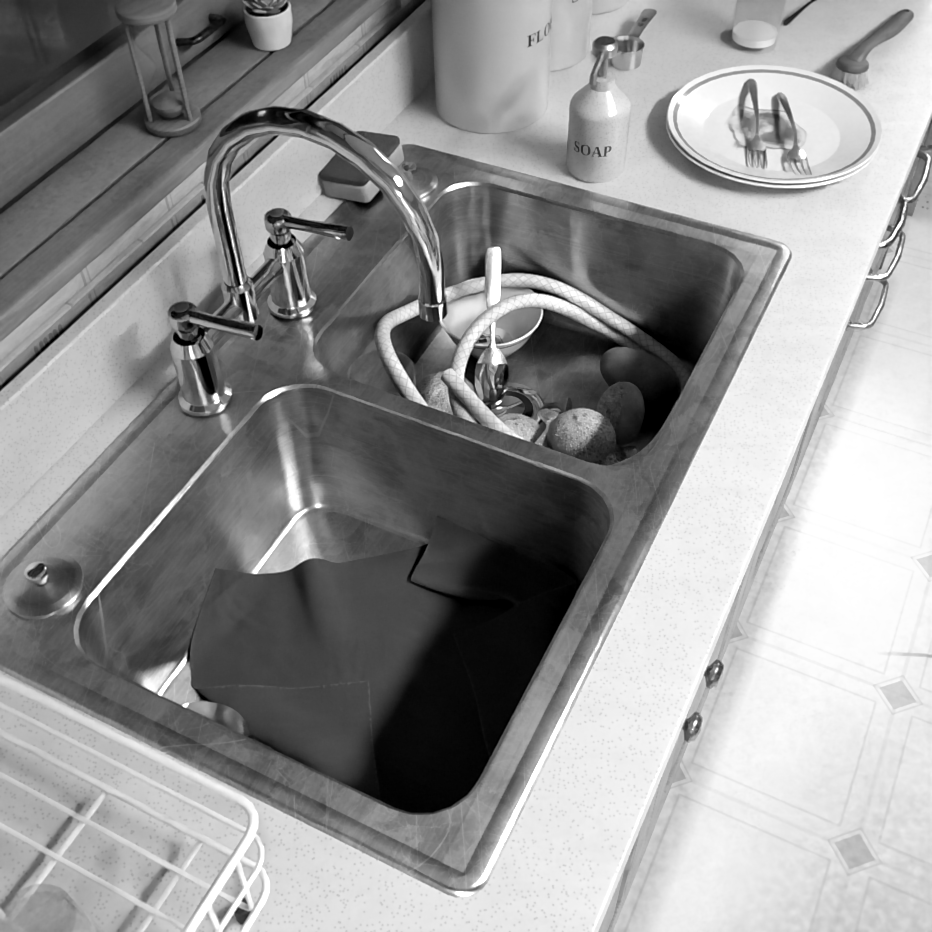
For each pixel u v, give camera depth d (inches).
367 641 43.58
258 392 43.49
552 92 58.01
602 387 52.89
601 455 47.29
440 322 52.76
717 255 49.22
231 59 47.04
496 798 32.15
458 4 50.89
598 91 49.75
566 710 33.95
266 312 46.67
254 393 43.46
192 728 33.85
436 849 31.18
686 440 41.25
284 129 35.19
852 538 83.19
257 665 43.07
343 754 39.93
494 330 51.42
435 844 31.28
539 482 41.30
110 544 38.64
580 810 31.95
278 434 44.83
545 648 42.66
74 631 36.31
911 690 74.58
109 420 42.78
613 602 36.51
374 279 48.60
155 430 42.24
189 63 47.52
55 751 33.54
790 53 60.14
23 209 40.17
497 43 51.85
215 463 41.55
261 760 33.10
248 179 46.57
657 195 51.76
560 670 34.92
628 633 35.89
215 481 41.88
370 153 34.59
